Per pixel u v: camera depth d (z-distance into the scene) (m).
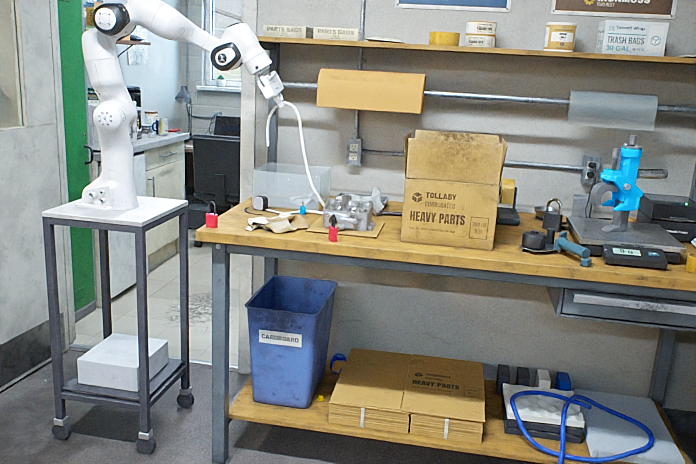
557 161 2.672
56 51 3.010
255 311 2.426
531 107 2.639
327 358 3.063
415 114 2.724
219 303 2.286
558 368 2.882
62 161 3.135
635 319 2.059
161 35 2.279
